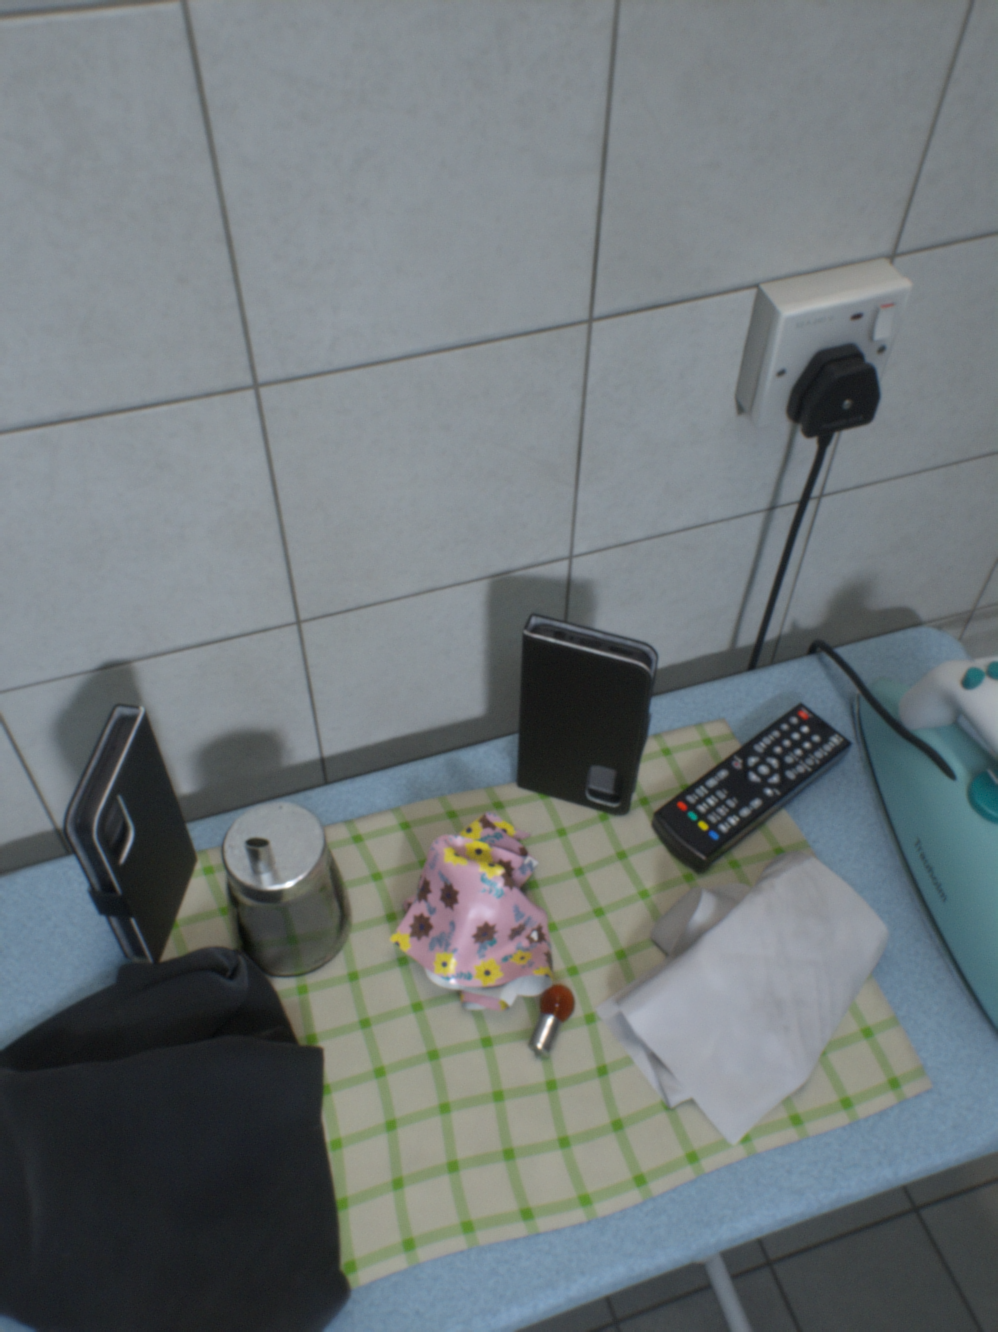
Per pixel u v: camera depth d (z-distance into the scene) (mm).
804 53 664
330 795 913
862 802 918
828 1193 749
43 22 537
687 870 878
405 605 881
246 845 727
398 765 1028
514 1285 713
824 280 769
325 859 766
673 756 938
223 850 758
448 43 597
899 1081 788
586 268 717
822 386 771
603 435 820
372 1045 796
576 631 791
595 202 686
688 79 652
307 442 743
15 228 595
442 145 633
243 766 960
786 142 700
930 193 762
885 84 695
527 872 847
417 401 747
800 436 886
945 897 831
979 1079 792
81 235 607
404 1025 804
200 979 796
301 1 562
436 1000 815
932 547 1046
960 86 713
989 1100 784
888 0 659
